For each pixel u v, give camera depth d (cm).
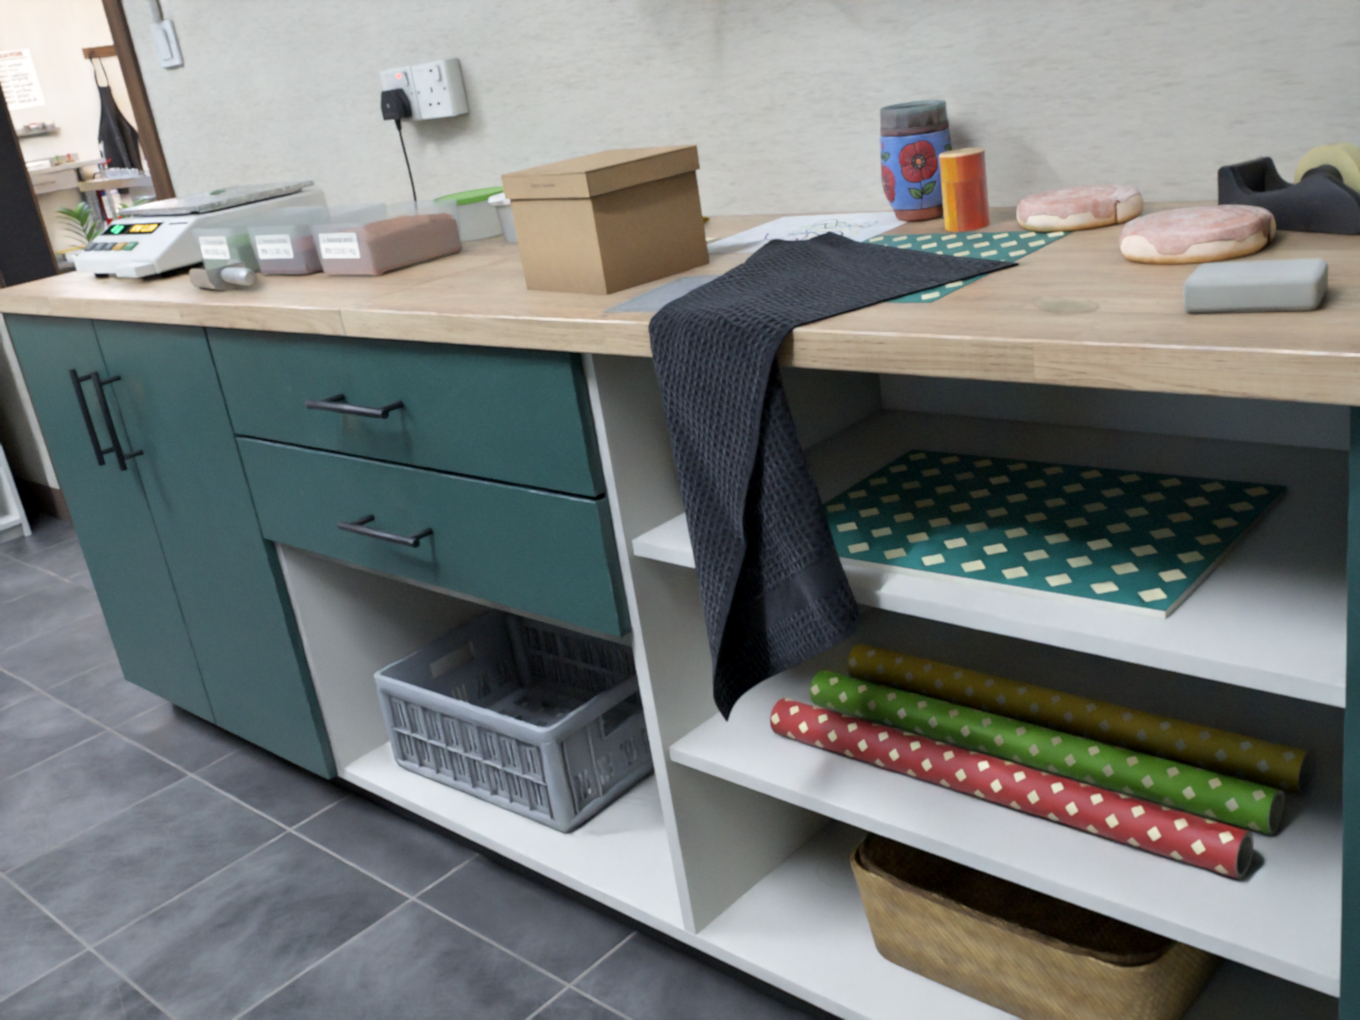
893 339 105.1
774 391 113.7
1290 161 131.1
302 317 165.8
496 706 222.9
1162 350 90.1
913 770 136.6
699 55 176.9
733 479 118.6
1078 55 141.8
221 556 211.8
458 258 184.2
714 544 122.4
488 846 188.8
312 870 205.2
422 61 216.4
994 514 132.5
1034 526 128.1
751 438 115.9
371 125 231.9
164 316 192.2
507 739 186.7
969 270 121.5
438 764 202.1
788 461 115.1
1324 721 136.6
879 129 161.9
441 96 210.6
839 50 161.8
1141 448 145.8
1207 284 94.6
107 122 1000.7
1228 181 121.2
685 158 143.3
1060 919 152.4
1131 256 114.6
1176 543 119.4
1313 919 109.7
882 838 153.6
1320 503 124.6
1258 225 110.5
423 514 165.5
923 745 136.5
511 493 150.9
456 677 216.9
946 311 108.9
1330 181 112.0
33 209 378.8
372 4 220.0
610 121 192.3
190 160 279.4
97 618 324.7
